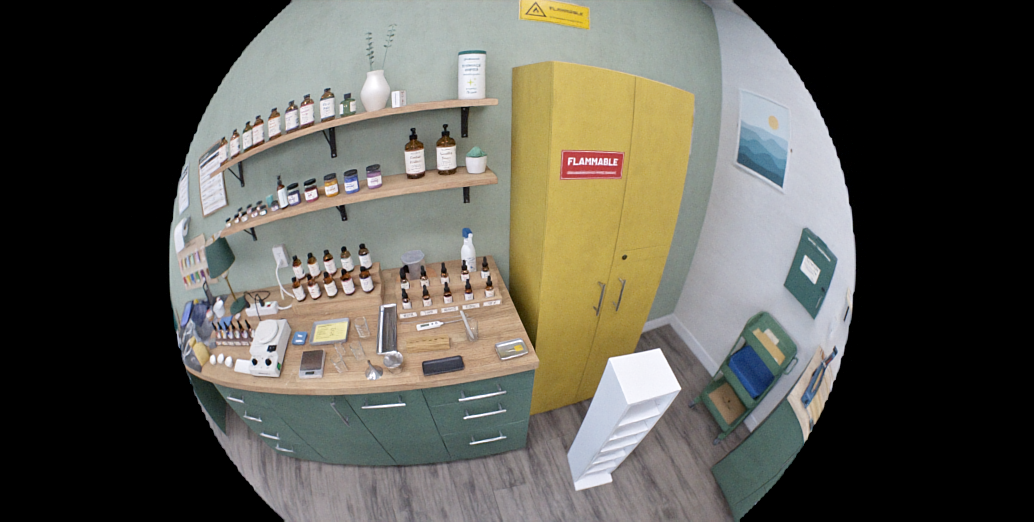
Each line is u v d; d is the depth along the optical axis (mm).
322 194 1040
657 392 831
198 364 619
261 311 1044
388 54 904
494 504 1188
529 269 1272
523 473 1367
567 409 1744
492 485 1296
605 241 1126
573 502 1186
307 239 1207
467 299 1192
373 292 1167
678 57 1172
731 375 1308
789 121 848
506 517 1116
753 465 758
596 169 956
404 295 1109
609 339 1472
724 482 937
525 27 982
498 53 1031
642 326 1508
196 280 959
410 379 894
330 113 847
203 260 934
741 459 879
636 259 1226
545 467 1398
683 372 1914
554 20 978
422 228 1369
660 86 835
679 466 1266
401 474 1291
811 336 908
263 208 894
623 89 820
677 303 2276
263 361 779
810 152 765
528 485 1298
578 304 1264
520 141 1142
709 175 1671
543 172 970
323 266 1305
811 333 912
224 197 890
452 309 1168
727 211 1626
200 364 631
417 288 1175
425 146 1176
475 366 958
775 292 1265
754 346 1148
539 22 977
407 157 1071
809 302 886
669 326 2349
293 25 589
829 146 512
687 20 1015
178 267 806
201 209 824
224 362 741
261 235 1097
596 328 1389
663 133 941
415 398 963
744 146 1323
